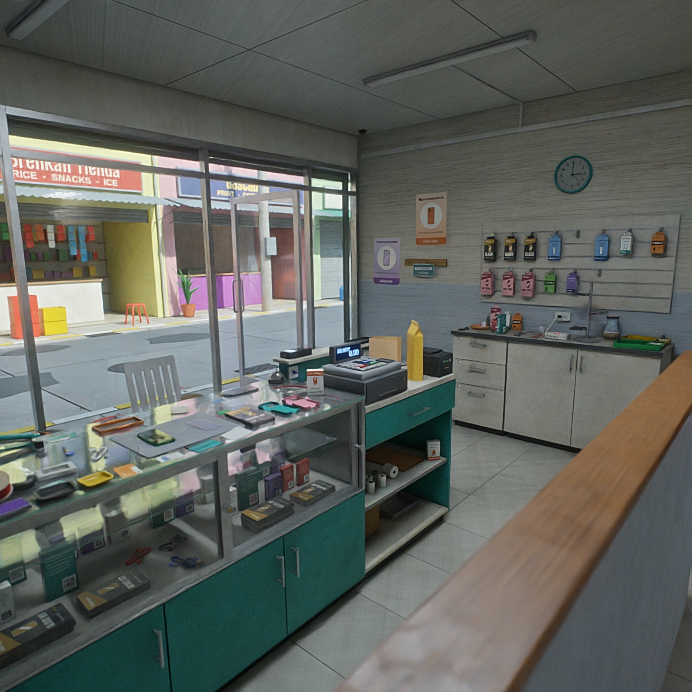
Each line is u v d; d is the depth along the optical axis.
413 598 2.307
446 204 4.725
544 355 3.912
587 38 2.886
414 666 0.505
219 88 3.707
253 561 1.790
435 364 2.672
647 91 3.570
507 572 0.652
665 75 3.488
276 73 3.407
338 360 2.383
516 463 3.759
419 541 2.760
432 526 2.892
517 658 0.514
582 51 3.076
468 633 0.548
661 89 3.515
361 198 5.362
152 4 2.442
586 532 0.742
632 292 3.807
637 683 1.296
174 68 3.295
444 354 2.698
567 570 0.655
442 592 0.615
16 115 2.979
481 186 4.477
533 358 3.973
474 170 4.497
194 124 3.850
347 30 2.756
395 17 2.607
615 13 2.580
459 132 4.535
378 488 2.515
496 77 3.528
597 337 3.966
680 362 1.846
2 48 2.889
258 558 1.807
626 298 3.839
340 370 2.277
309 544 2.009
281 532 1.889
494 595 0.609
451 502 3.185
